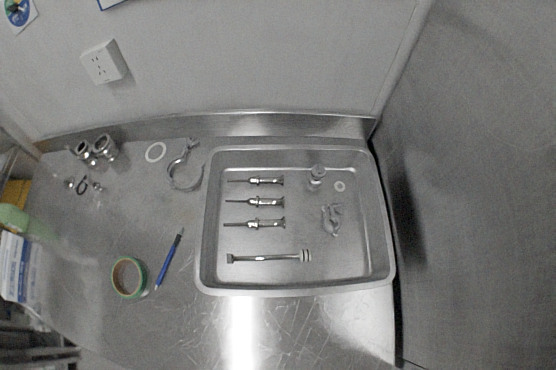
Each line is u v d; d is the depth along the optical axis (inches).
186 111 18.58
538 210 3.94
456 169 8.97
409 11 9.59
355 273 14.66
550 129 3.20
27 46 6.37
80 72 11.69
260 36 12.41
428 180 11.52
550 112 3.06
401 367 10.85
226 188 17.42
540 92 3.31
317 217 16.59
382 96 17.13
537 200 4.02
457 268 8.30
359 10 10.28
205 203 14.19
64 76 11.28
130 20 9.38
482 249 6.80
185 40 11.99
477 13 5.05
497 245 5.92
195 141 19.19
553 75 2.45
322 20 11.25
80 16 7.31
